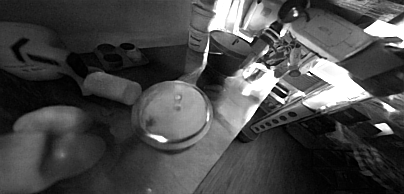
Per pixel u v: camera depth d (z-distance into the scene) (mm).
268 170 1218
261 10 961
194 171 269
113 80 281
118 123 289
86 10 395
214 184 976
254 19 1032
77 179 203
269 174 1191
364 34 214
